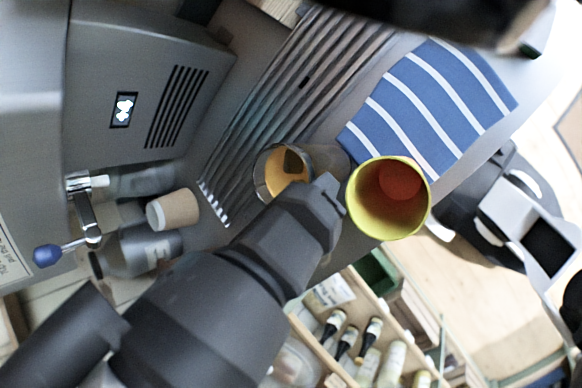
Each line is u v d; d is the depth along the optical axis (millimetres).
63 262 206
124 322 77
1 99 58
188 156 545
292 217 156
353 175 213
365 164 205
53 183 133
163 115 397
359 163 334
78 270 480
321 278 409
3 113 62
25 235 129
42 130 97
